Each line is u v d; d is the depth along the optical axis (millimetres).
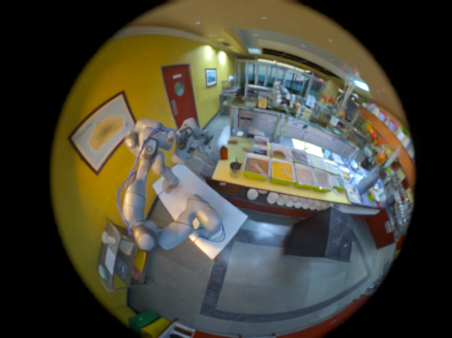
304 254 836
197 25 491
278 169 1014
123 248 671
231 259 1276
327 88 3199
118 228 827
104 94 323
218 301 833
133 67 468
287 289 895
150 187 1551
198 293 894
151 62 662
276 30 582
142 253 967
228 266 1209
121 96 568
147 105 1051
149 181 1512
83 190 333
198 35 909
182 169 1155
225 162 1170
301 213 1431
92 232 360
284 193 1054
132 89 672
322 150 1351
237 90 4045
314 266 1053
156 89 1062
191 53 1242
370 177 658
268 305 751
